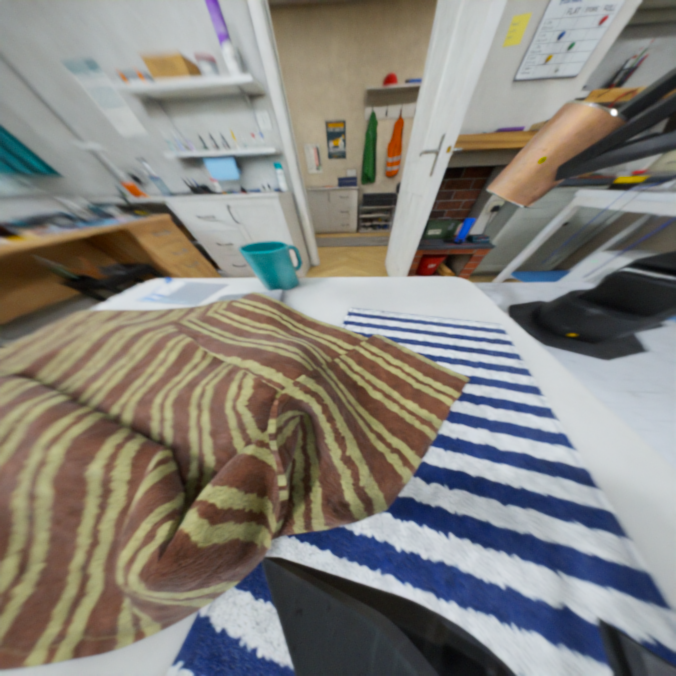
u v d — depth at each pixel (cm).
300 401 10.4
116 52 91.6
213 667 7.3
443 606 8.1
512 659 7.2
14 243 70.7
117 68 95.9
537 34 74.2
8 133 91.7
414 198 106.9
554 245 141.8
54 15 83.7
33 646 7.7
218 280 37.4
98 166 129.9
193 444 12.3
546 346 30.8
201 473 11.6
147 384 15.2
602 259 92.5
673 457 18.5
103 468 10.3
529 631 7.6
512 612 8.0
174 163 130.8
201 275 158.6
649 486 11.2
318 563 9.2
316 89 207.7
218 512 8.1
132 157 128.7
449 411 14.9
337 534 9.9
